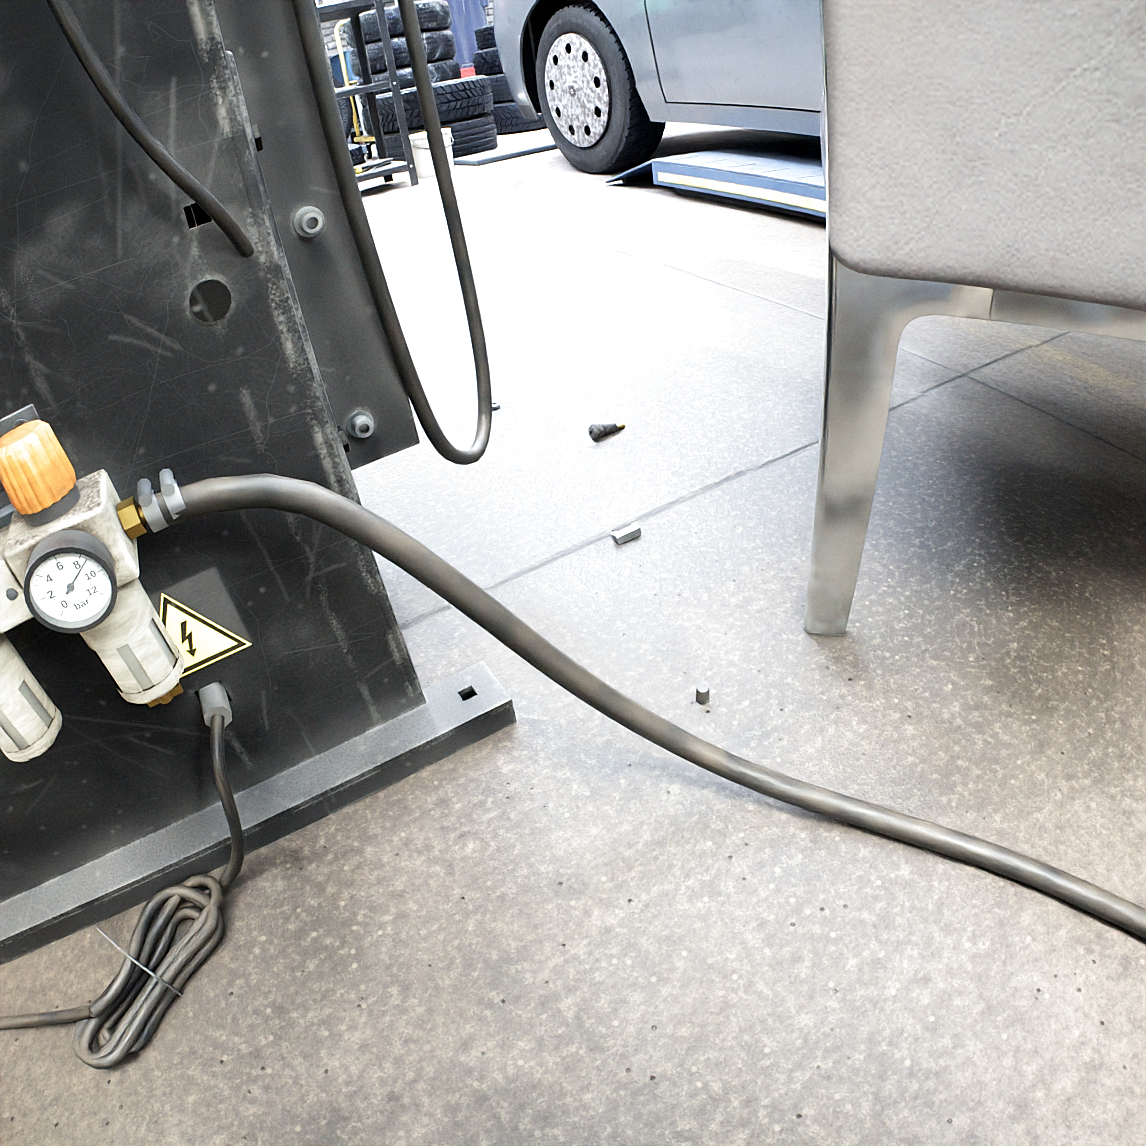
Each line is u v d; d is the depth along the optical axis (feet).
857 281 1.340
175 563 1.321
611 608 2.143
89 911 1.466
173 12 0.844
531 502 2.626
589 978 1.329
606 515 2.504
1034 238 1.118
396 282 5.224
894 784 1.558
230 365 1.195
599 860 1.531
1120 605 1.843
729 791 1.619
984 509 2.270
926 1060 1.085
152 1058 1.234
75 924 1.461
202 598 1.387
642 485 2.619
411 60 1.565
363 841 1.635
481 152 10.642
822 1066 1.122
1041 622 1.851
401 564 1.251
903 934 1.288
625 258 4.907
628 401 3.145
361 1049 1.252
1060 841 1.356
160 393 1.154
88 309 1.017
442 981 1.355
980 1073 1.040
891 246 1.243
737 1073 1.142
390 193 9.076
